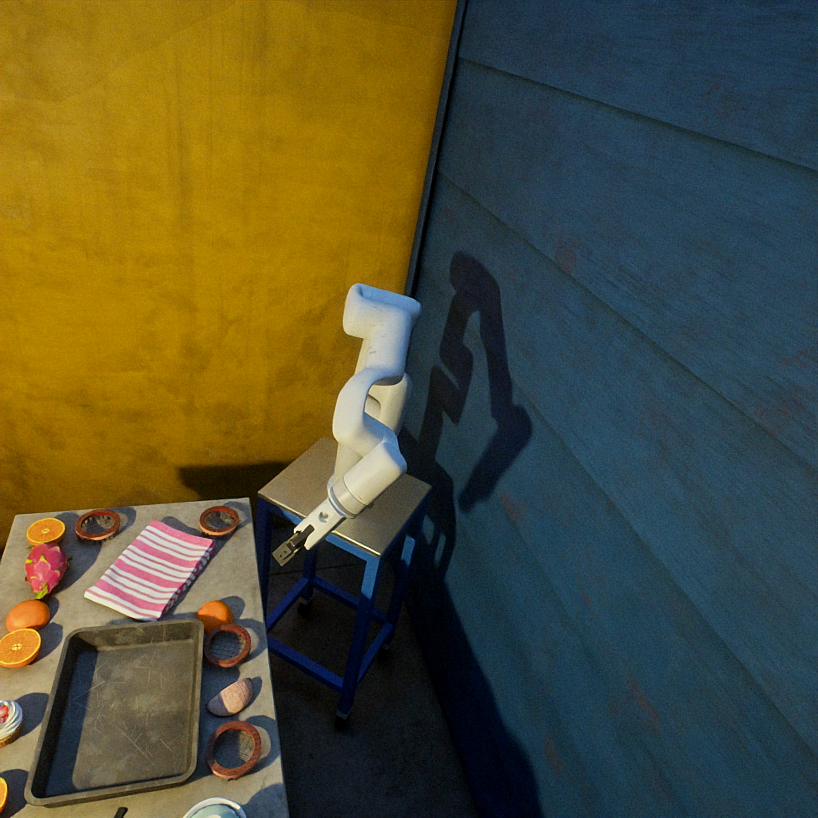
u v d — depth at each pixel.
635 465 1.073
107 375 1.965
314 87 1.676
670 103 0.953
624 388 1.095
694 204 0.923
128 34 1.481
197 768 0.983
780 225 0.790
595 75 1.126
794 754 0.807
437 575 2.044
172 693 1.073
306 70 1.646
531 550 1.430
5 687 1.031
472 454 1.744
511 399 1.504
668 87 0.956
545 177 1.307
